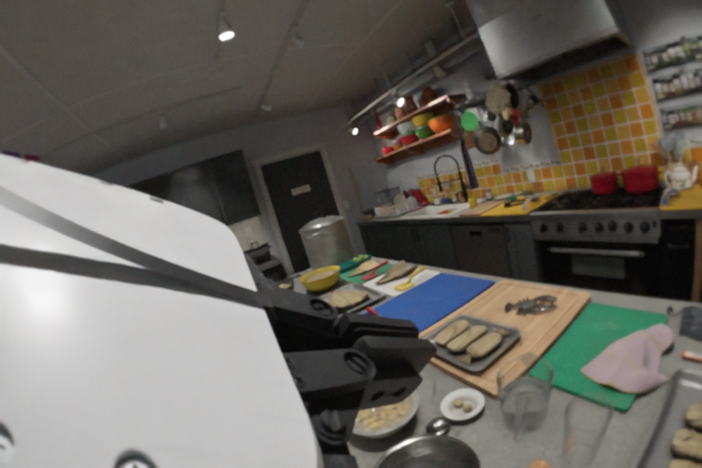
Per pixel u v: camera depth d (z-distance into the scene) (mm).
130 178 3138
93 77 1320
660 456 179
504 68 1631
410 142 3391
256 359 52
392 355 95
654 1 798
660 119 1142
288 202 3961
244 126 3705
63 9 704
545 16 1203
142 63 1480
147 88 1809
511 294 845
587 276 1546
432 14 2000
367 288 1349
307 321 93
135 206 72
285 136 3924
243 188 3413
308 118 4046
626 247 1246
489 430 426
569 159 1935
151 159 3242
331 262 1924
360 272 1691
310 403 67
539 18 1244
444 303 978
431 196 3713
